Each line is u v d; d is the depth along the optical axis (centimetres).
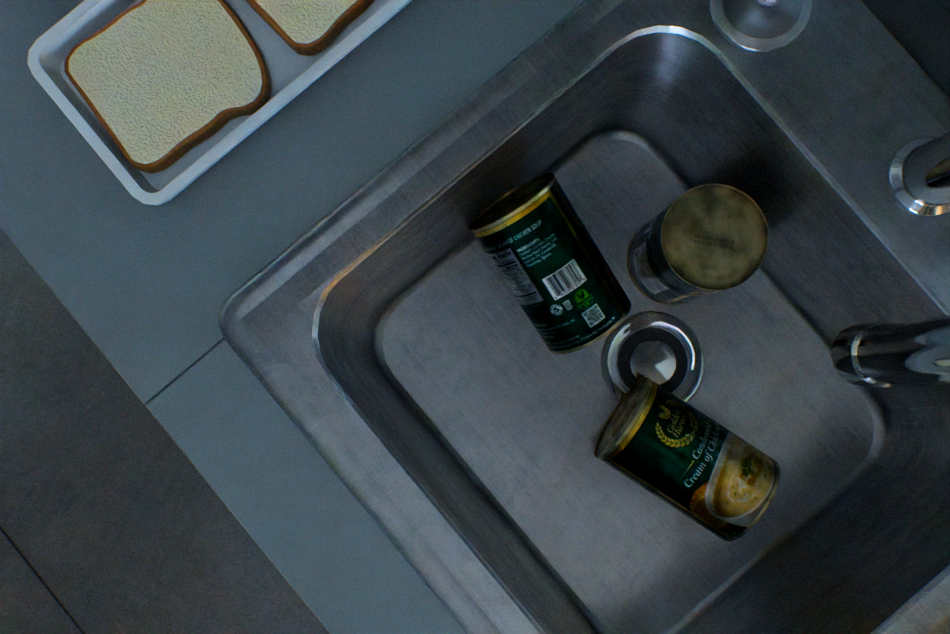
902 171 52.3
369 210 53.5
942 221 53.0
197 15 53.0
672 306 70.2
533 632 51.9
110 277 53.8
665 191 70.8
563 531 69.2
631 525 69.2
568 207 61.5
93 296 53.7
